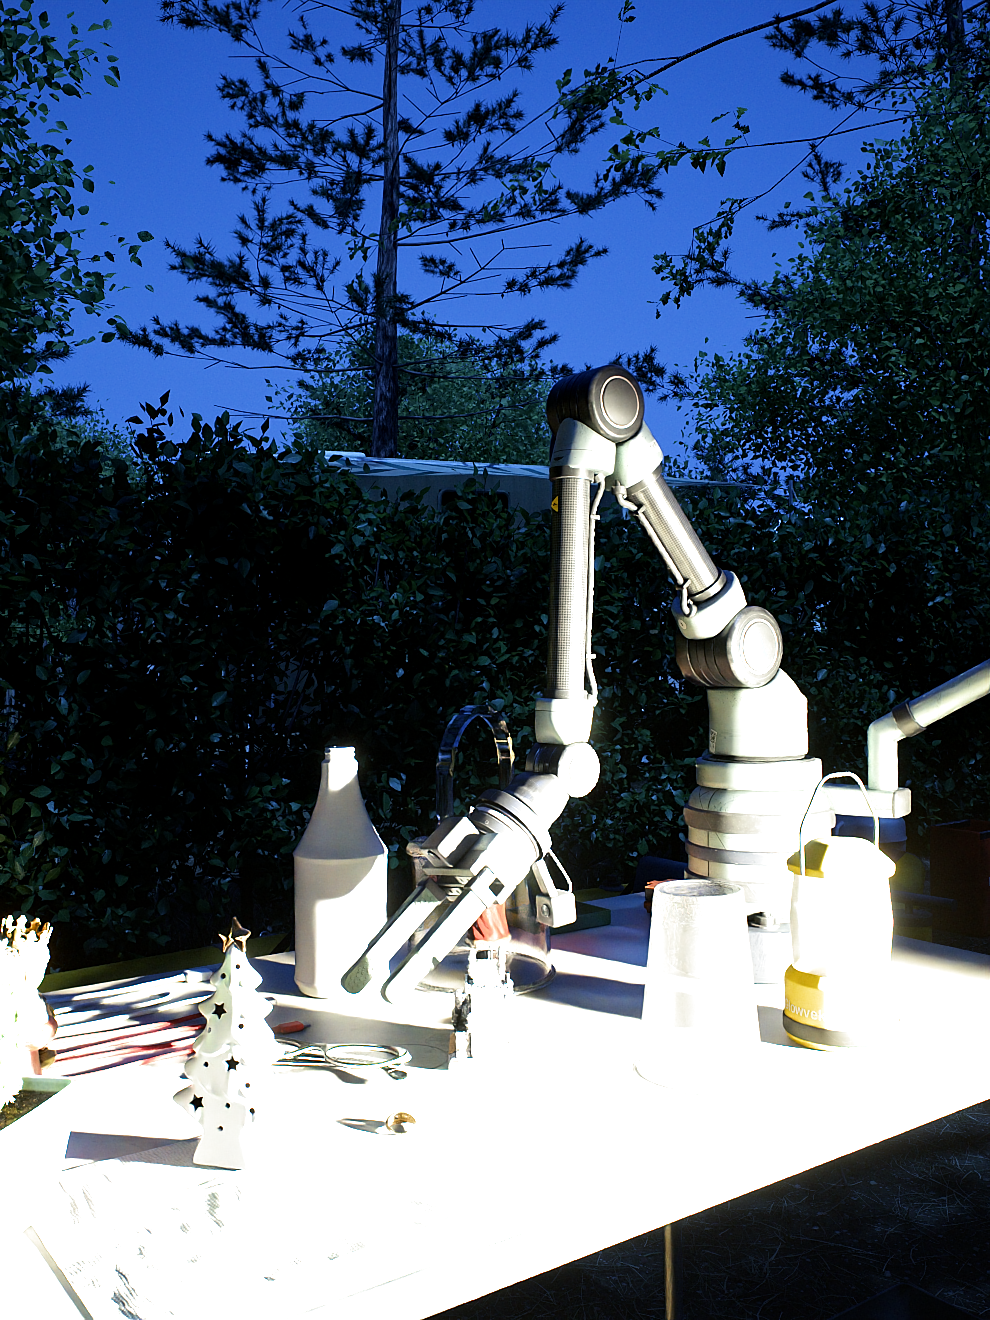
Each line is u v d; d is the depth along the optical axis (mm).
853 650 5562
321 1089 817
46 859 3307
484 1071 848
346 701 4040
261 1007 695
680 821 4662
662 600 4420
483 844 911
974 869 4102
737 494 5102
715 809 1093
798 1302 1836
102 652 3325
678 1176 678
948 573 5715
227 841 3671
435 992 1040
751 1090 806
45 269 6358
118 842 3414
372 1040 919
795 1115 762
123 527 3287
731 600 1066
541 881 971
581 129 14493
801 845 886
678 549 1052
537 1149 715
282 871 3499
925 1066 849
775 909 1074
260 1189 662
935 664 5683
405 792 4264
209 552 3637
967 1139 2415
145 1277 572
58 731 3345
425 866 957
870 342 10351
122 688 3445
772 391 11426
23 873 3278
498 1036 850
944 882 4201
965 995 1019
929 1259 1959
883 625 5487
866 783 6031
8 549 3207
